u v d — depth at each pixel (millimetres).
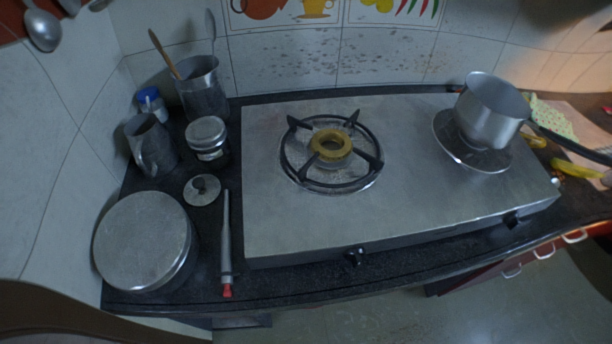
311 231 417
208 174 586
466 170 490
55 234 317
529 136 621
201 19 567
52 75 318
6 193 233
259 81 741
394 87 806
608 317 996
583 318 991
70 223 364
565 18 608
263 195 459
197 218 524
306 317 1130
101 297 407
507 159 507
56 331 319
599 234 1086
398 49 706
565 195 537
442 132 556
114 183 540
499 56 737
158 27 557
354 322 1110
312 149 495
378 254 474
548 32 645
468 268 462
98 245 401
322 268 461
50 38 278
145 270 380
